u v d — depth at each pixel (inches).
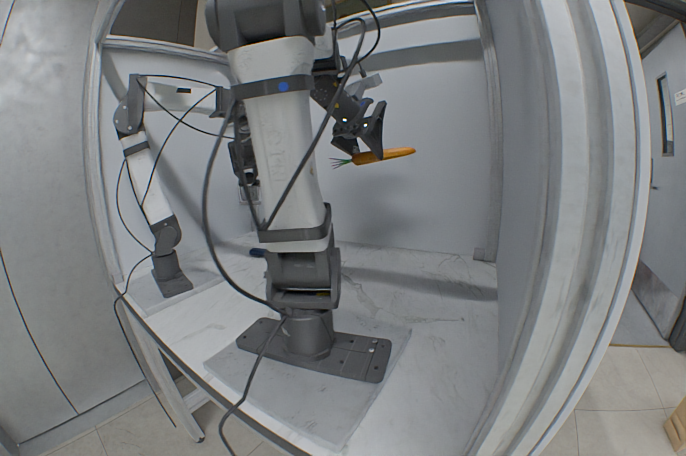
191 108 17.39
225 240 35.93
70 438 19.76
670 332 25.38
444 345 12.37
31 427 15.11
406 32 21.84
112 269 21.12
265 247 31.67
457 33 19.31
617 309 2.03
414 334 13.65
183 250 30.07
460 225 24.63
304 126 8.11
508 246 14.27
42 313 23.23
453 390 9.30
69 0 16.06
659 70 24.28
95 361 31.05
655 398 16.50
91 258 31.94
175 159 27.72
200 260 27.68
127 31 26.17
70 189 27.71
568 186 2.23
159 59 22.67
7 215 17.87
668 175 31.77
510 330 9.24
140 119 15.54
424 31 20.89
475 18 17.79
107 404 30.69
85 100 24.01
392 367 10.98
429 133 23.97
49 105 21.24
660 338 27.91
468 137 22.05
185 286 18.67
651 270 40.35
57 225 26.20
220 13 5.59
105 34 14.18
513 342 3.66
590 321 2.29
